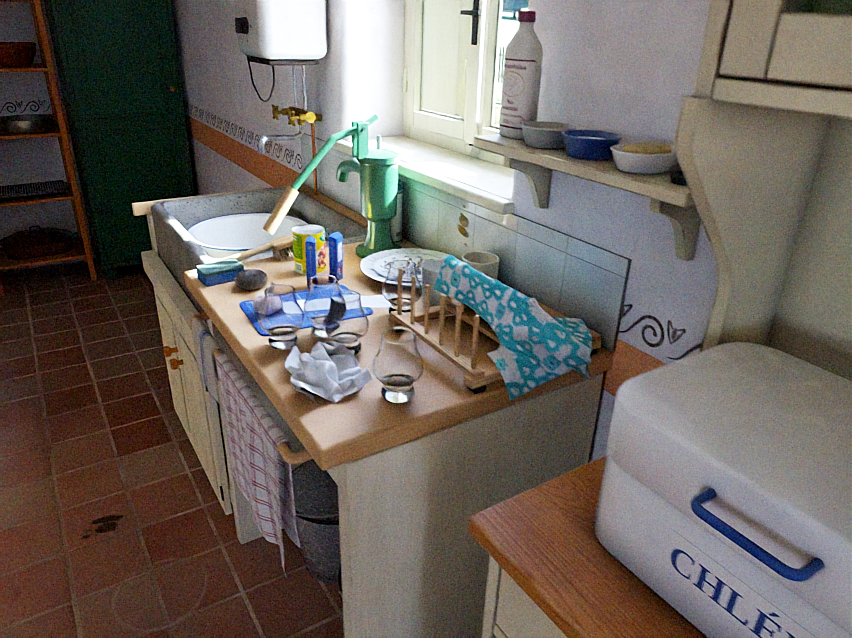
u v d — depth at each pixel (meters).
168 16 3.282
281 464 1.112
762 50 0.579
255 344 1.171
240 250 1.827
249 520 1.835
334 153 2.030
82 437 2.301
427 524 1.080
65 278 3.664
